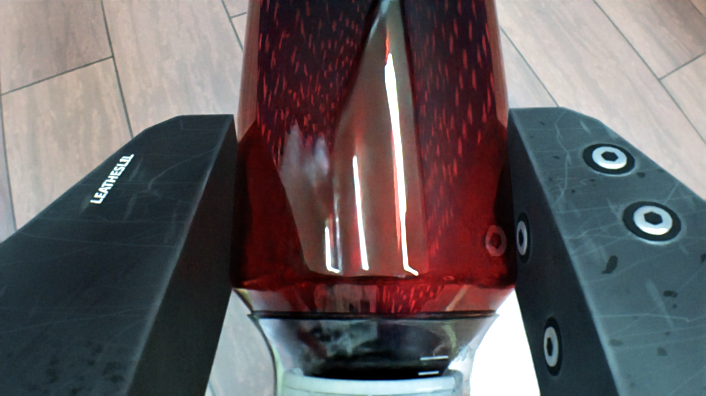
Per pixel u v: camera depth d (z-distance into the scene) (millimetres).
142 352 53
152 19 265
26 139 226
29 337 53
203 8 269
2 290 60
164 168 85
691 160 212
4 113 234
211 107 236
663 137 220
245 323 181
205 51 253
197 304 72
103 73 247
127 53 253
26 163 219
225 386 167
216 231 85
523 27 259
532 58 248
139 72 247
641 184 72
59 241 69
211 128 95
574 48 250
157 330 57
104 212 75
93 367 50
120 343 54
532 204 79
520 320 178
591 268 59
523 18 262
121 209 76
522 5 267
